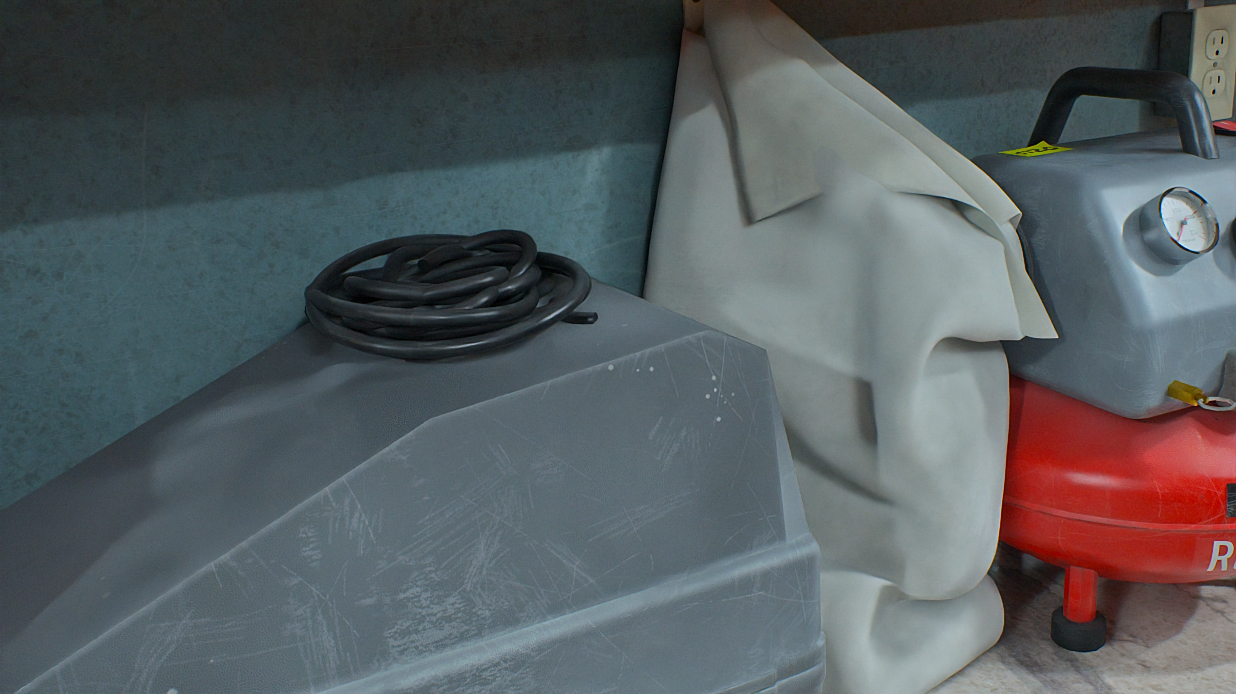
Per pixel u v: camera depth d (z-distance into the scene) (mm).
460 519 648
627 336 713
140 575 615
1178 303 856
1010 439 942
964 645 920
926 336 810
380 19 870
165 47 805
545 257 790
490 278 735
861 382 880
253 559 604
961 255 820
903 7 1094
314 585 618
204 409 770
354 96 873
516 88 932
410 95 893
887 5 1085
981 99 1164
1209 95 1253
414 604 642
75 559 660
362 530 626
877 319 847
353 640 630
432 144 910
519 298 769
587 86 961
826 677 866
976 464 862
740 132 919
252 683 609
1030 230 917
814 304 910
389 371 711
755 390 727
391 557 634
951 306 811
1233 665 931
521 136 943
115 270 822
